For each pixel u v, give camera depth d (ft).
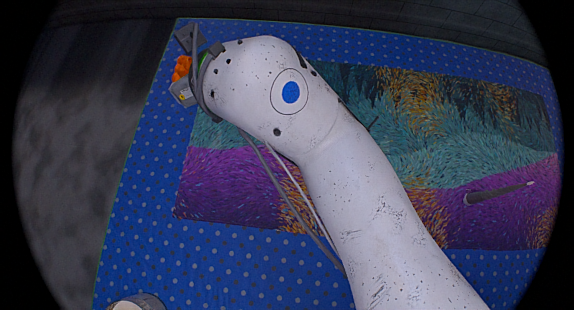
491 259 2.113
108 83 6.025
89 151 5.389
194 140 2.556
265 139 0.852
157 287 2.082
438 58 2.898
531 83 2.799
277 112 0.737
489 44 6.190
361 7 5.866
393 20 6.094
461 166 2.429
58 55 6.474
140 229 2.256
